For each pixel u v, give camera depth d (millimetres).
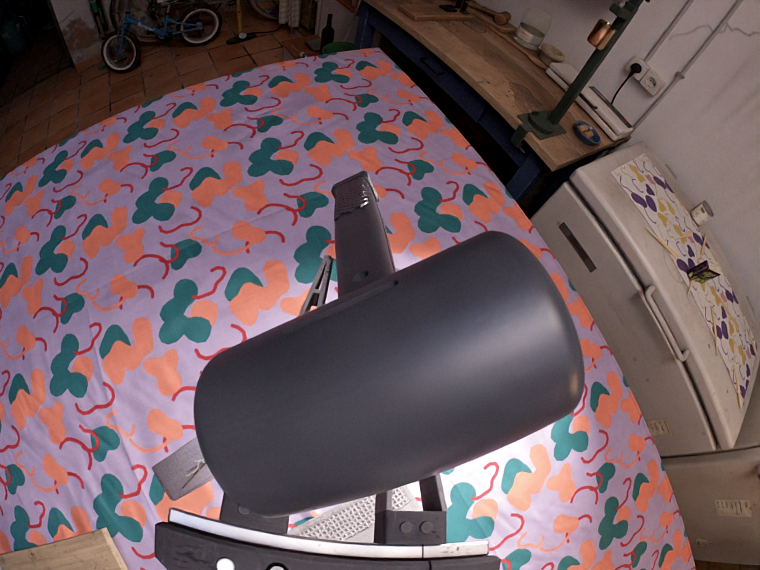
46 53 1815
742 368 629
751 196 674
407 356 61
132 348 453
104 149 584
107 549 302
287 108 709
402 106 778
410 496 447
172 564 69
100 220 522
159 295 496
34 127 1472
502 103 868
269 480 63
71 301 453
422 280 69
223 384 70
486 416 58
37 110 1533
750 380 624
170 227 546
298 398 63
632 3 476
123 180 564
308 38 1864
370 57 854
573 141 875
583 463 508
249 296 527
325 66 801
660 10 650
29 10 1904
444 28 1026
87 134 592
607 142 933
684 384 659
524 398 58
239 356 76
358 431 60
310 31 2088
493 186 722
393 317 65
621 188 766
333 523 412
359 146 694
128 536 335
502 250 66
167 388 444
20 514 278
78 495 336
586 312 638
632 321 774
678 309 642
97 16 1390
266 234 575
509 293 60
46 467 335
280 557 80
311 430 61
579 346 58
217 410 67
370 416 60
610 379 587
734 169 701
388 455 61
